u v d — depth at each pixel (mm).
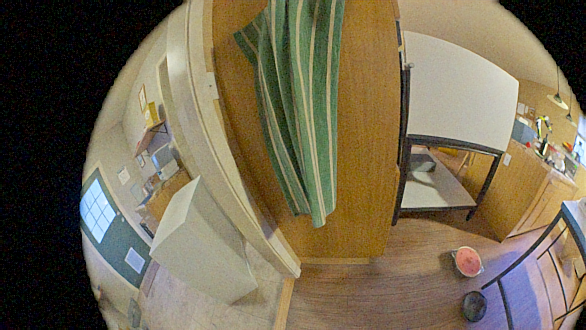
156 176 766
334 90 335
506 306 389
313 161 392
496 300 569
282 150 410
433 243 1080
